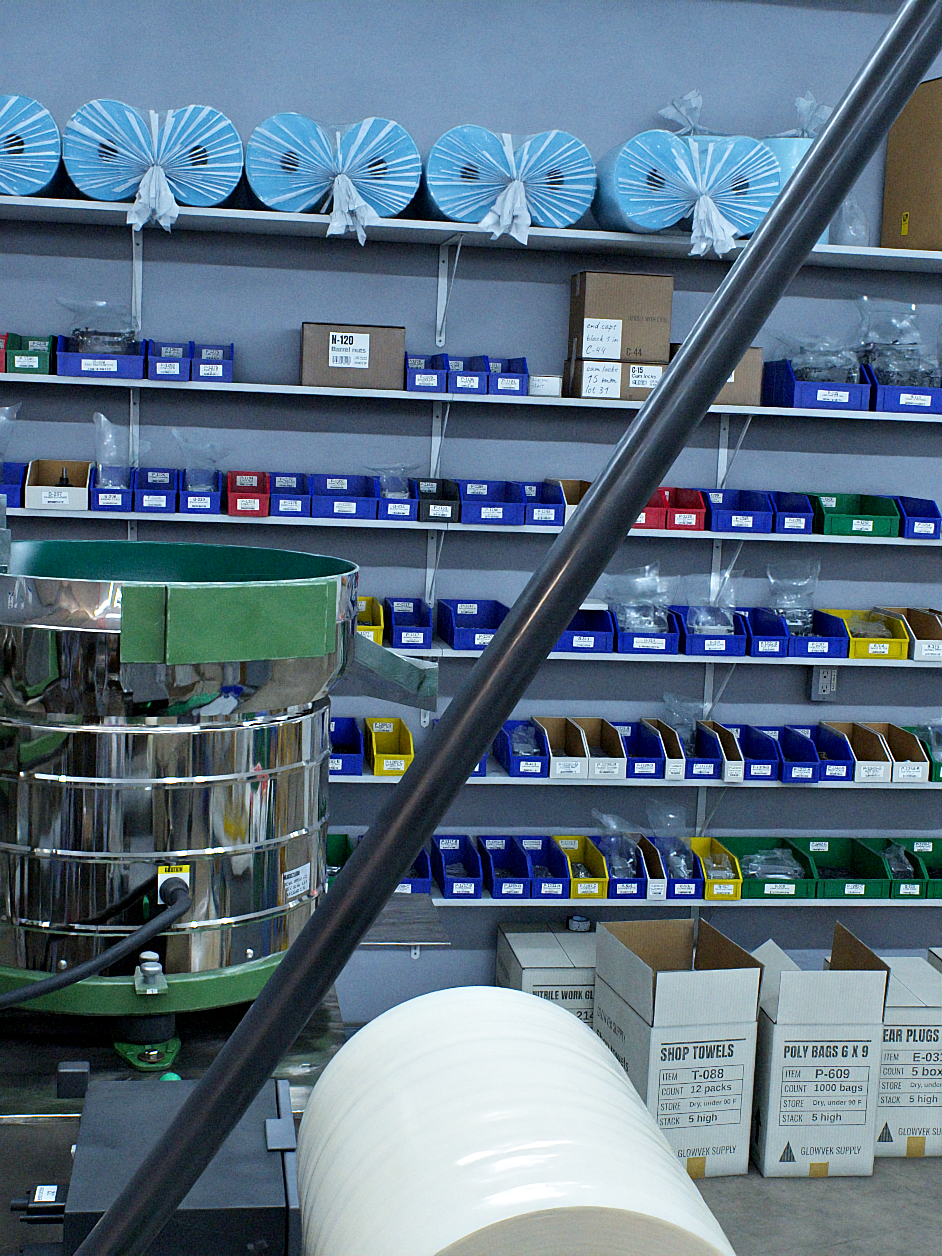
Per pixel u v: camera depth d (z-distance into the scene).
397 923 2.422
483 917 4.961
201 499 4.398
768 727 4.967
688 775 4.679
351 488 4.737
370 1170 1.074
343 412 4.720
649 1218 0.947
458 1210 0.963
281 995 0.540
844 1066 4.267
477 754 0.534
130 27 4.513
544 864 4.954
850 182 0.523
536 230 4.335
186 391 4.652
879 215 4.866
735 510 4.896
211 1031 1.978
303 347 4.404
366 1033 1.268
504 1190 0.967
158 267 4.601
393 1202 1.015
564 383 4.728
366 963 4.928
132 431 4.526
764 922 5.088
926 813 5.118
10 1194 1.737
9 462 4.596
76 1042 1.927
